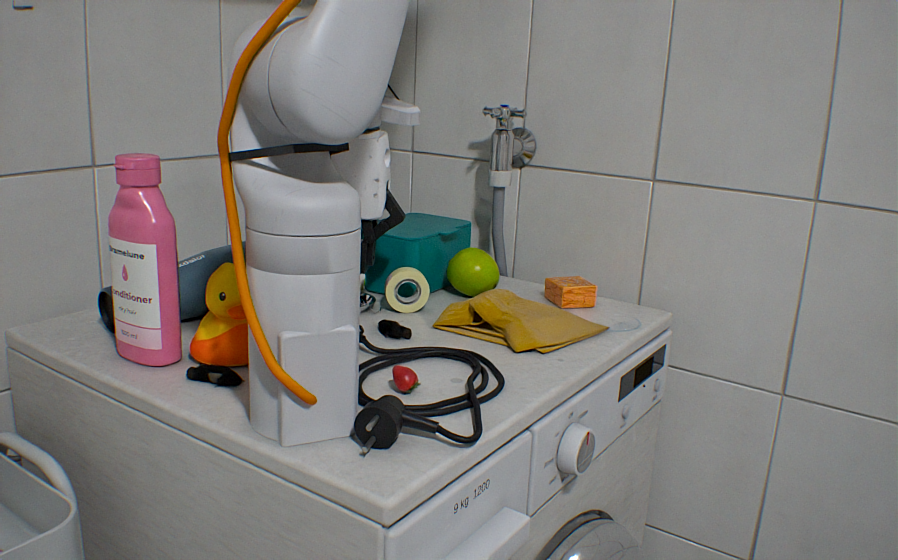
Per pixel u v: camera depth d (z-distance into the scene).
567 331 0.906
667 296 1.060
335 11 0.542
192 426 0.670
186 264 0.889
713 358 1.040
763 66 0.933
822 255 0.936
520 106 1.133
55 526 0.738
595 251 1.109
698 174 1.004
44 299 0.929
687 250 1.032
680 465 1.098
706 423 1.063
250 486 0.638
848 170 0.900
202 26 1.039
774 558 1.042
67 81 0.900
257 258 0.599
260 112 0.576
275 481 0.617
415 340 0.873
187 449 0.681
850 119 0.887
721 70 0.962
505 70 1.136
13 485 0.776
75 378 0.773
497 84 1.148
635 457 1.009
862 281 0.914
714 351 1.037
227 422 0.660
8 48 0.833
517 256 1.186
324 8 0.540
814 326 0.957
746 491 1.048
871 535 0.958
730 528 1.072
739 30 0.940
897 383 0.911
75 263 0.954
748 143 0.961
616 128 1.055
